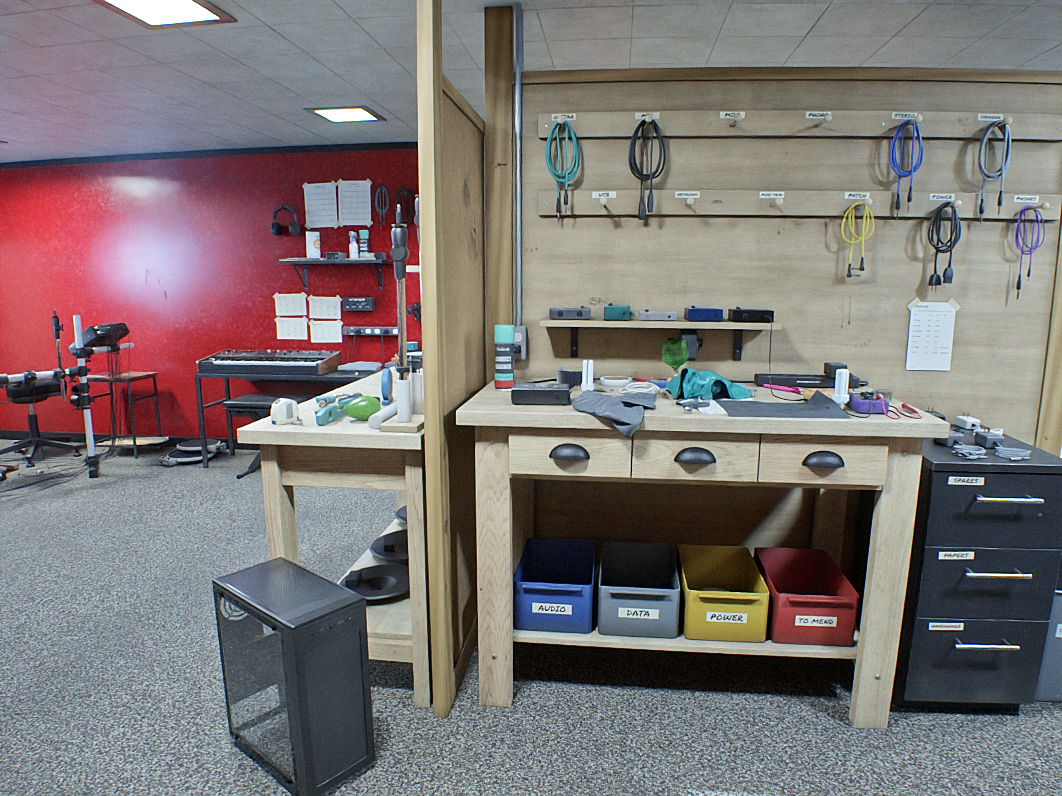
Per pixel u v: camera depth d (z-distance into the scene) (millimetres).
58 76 2705
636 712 1891
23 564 2801
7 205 4691
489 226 2235
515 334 2240
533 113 2162
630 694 1976
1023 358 2113
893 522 1693
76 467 4280
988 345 2120
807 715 1865
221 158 4447
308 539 3150
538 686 2017
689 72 2079
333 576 2760
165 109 3332
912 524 1688
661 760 1694
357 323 4536
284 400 1843
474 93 3147
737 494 2301
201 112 3419
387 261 4314
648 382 2101
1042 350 2102
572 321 2107
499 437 1775
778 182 2112
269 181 4437
